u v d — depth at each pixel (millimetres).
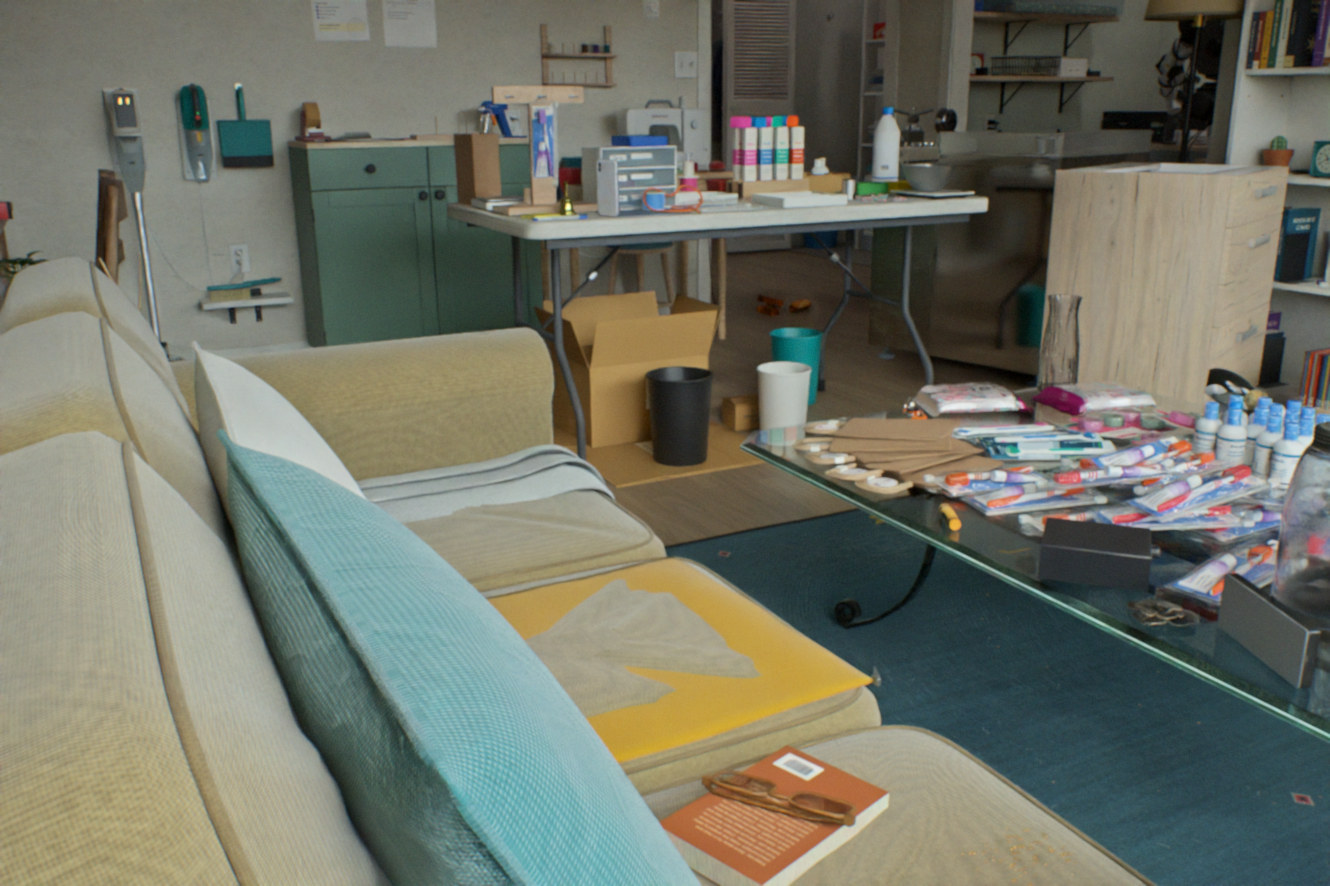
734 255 8078
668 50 5185
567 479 1833
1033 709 1984
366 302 4440
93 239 4321
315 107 4388
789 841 921
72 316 1118
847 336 5223
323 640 519
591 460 3395
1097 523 1520
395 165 4352
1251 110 3848
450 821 400
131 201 4347
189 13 4278
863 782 1007
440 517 1708
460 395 1965
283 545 604
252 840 401
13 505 598
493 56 4833
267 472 689
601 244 2997
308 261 4483
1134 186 3353
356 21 4549
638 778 1082
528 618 1370
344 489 687
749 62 7827
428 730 416
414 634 497
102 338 1039
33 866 346
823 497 3085
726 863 891
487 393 1987
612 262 5066
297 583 570
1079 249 3497
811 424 2168
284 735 476
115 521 564
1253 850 1606
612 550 1618
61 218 4255
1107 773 1793
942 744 1120
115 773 363
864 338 5175
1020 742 1882
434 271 4523
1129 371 3484
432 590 552
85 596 468
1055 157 3963
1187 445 1888
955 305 4396
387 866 488
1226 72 4142
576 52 4992
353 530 615
